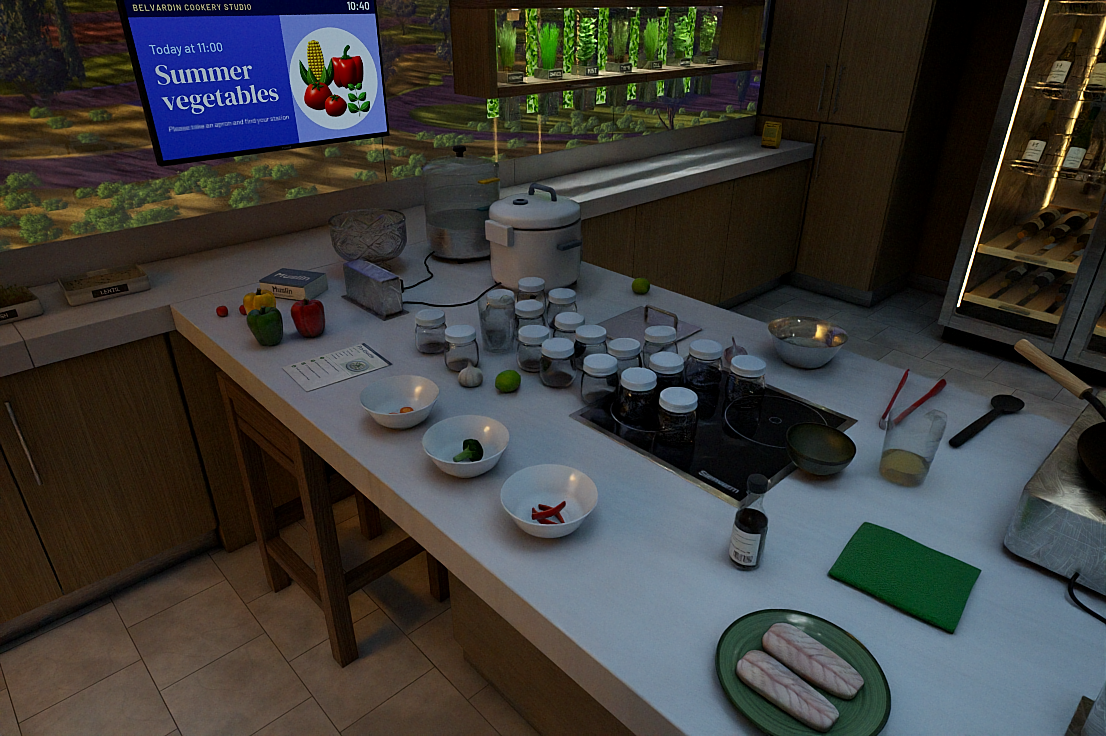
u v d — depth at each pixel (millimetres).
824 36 3973
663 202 3421
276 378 1614
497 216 1977
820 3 3933
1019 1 3769
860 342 3919
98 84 2063
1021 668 920
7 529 1928
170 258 2351
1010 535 1087
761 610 979
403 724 1859
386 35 2608
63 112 2029
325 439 1420
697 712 862
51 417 1908
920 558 1080
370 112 2379
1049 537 1042
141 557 2217
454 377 1619
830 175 4199
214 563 2386
